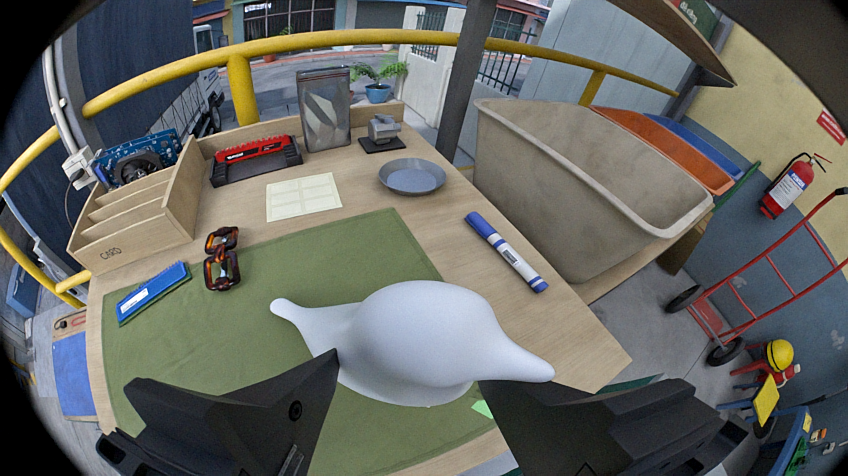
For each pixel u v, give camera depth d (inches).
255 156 14.78
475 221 13.43
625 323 45.72
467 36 14.94
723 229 46.99
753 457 18.96
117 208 7.95
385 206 13.88
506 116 22.75
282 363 7.75
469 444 6.97
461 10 94.20
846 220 17.48
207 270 8.56
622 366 9.65
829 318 21.14
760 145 32.74
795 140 24.71
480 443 7.03
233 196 12.58
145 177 9.26
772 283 36.94
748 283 42.94
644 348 42.19
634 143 22.51
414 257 11.99
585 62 24.33
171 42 40.42
